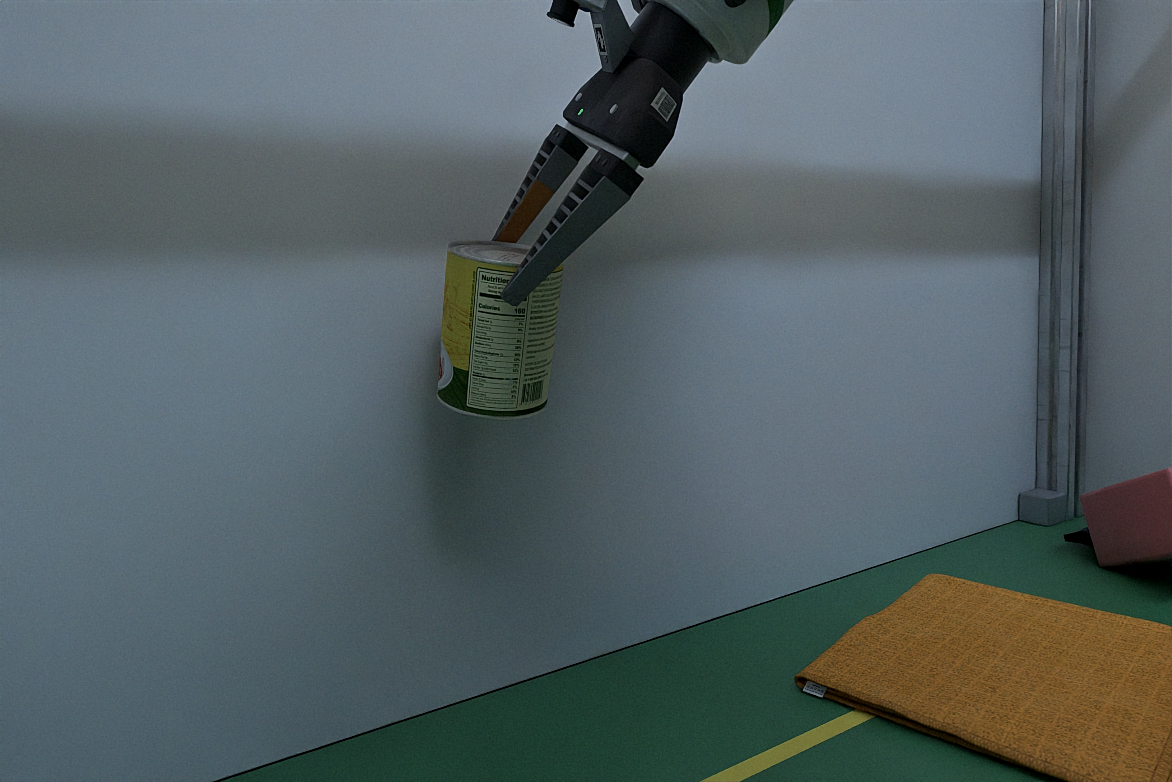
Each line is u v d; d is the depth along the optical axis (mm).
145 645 451
